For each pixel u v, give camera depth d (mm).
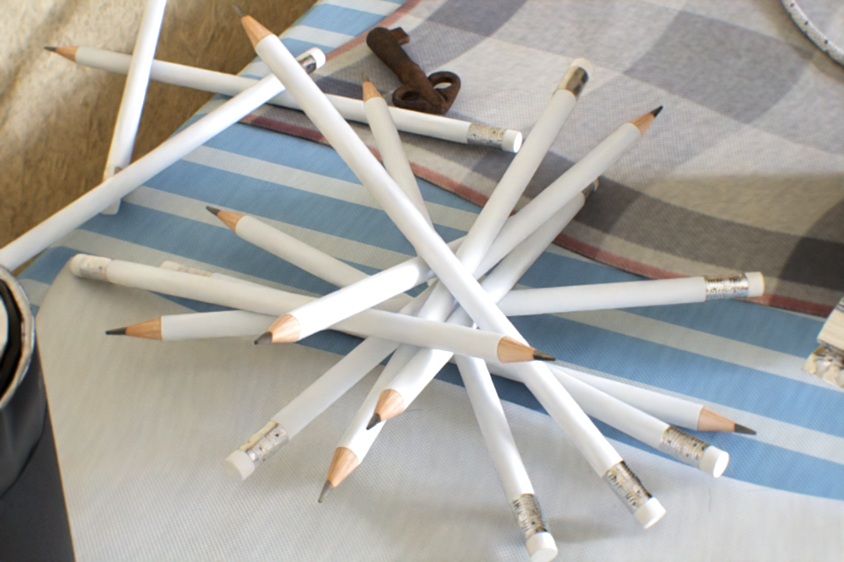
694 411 528
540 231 576
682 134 658
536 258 568
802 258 596
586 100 678
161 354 564
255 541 500
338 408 542
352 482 518
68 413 543
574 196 564
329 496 513
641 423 516
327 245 610
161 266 590
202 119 647
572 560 491
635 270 593
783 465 520
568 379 530
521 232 549
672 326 572
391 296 506
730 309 578
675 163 643
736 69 692
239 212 627
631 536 498
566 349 564
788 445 527
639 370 555
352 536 501
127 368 559
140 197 635
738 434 531
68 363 561
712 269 592
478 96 681
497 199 546
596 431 500
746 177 635
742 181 633
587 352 563
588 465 520
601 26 721
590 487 513
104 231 620
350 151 529
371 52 708
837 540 494
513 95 682
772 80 685
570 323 574
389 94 683
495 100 679
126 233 618
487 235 537
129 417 542
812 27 706
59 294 588
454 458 524
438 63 701
